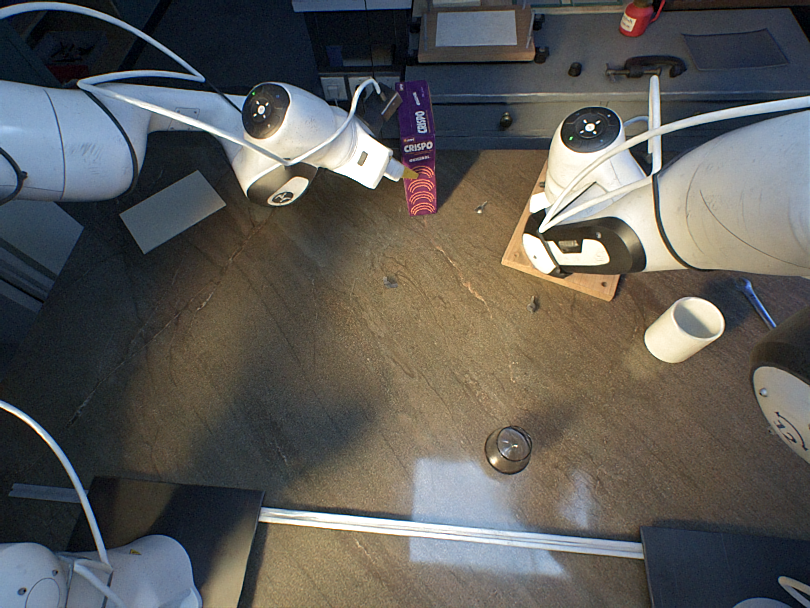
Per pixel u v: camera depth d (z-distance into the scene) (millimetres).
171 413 765
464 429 716
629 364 748
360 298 848
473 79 1092
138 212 994
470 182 970
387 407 743
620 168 513
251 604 622
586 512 646
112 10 2332
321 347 805
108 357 826
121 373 809
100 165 425
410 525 637
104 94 411
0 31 1735
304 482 695
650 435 691
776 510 629
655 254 369
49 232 1354
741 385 717
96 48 2360
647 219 359
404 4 1307
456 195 955
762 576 572
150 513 664
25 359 837
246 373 791
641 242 372
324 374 779
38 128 383
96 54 2367
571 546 610
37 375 819
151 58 2568
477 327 801
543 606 596
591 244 425
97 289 903
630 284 820
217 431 744
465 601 605
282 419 746
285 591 626
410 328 810
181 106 542
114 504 674
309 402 757
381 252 897
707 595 567
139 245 947
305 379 777
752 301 780
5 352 1692
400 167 694
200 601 602
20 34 1843
